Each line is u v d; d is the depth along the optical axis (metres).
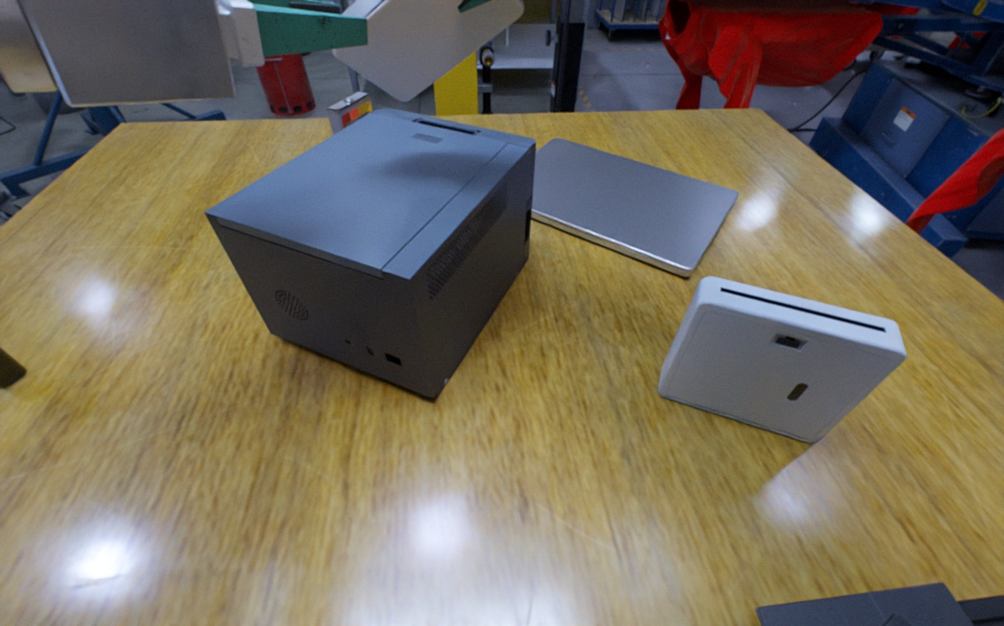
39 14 0.175
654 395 0.423
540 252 0.572
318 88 3.381
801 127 3.073
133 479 0.356
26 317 0.474
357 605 0.300
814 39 1.598
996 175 1.106
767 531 0.339
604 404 0.415
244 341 0.458
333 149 0.424
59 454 0.369
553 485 0.360
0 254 0.546
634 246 0.556
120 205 0.625
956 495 0.362
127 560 0.316
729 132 0.838
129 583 0.306
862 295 0.528
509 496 0.353
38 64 0.189
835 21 1.551
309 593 0.304
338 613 0.297
